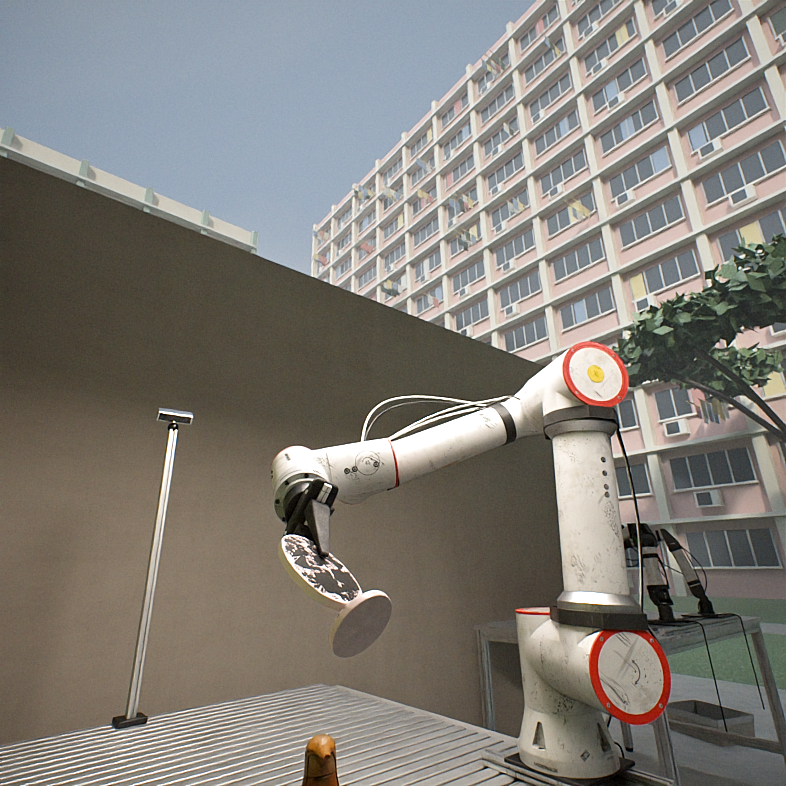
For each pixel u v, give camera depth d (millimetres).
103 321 2106
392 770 819
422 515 2929
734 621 2685
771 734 3557
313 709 1184
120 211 2289
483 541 3196
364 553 2600
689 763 3053
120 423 2035
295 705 1223
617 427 817
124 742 998
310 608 2328
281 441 2476
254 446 2377
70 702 1700
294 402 2588
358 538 2602
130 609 1879
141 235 2319
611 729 3679
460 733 991
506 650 3053
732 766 3008
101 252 2182
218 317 2449
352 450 742
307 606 2321
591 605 686
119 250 2235
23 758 934
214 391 2328
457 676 2760
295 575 442
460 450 889
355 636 419
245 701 1275
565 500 767
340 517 2569
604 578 703
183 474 2135
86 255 2139
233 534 2197
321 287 2930
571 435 788
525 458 3740
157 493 2049
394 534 2759
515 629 2527
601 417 773
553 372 823
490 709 2568
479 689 2833
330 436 2671
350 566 2525
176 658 1929
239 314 2529
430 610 2769
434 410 3251
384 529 2725
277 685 2138
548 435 839
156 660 1886
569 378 788
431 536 2927
